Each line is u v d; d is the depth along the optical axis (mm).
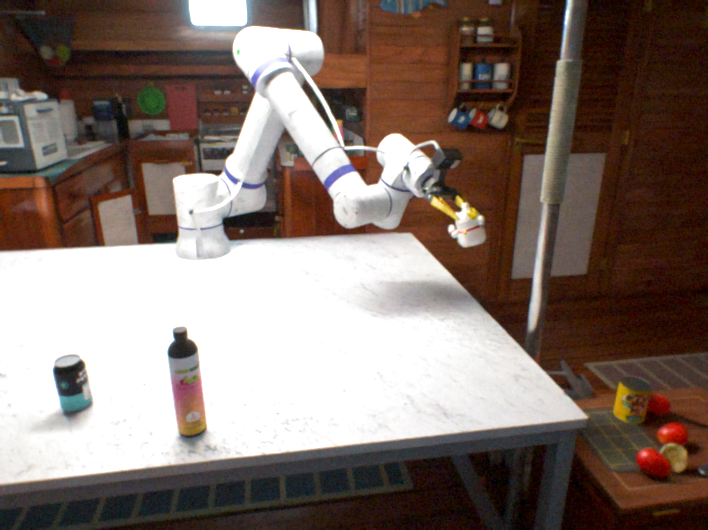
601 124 2974
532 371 1156
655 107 2988
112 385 1107
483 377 1133
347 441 933
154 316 1430
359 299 1537
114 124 3994
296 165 2746
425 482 1835
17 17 3127
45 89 3624
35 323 1391
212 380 1124
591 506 1246
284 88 1447
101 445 925
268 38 1482
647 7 2775
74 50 3699
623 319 3076
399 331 1341
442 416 1002
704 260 3408
